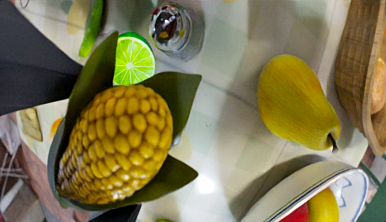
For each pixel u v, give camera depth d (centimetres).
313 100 8.7
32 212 151.6
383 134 11.7
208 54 16.0
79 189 5.1
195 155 19.7
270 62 13.3
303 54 15.1
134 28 15.5
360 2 9.8
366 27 8.8
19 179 164.6
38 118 20.3
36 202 166.6
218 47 15.7
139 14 15.0
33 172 147.8
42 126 20.7
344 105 14.5
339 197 17.4
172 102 7.5
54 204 163.6
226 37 15.4
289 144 18.7
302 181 13.0
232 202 22.1
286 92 10.6
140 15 15.0
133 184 5.0
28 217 138.3
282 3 13.7
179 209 23.2
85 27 15.4
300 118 9.2
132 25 15.4
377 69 10.3
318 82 9.7
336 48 14.2
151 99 5.3
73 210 156.2
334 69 15.1
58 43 16.0
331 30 13.7
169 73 7.2
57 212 170.9
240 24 14.9
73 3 14.4
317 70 15.5
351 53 11.5
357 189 13.3
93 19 14.6
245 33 15.1
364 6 9.0
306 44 14.7
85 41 15.5
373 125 14.3
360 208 12.6
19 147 136.8
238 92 17.0
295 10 13.7
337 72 14.3
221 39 15.5
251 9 14.3
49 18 14.8
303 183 12.6
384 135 11.5
